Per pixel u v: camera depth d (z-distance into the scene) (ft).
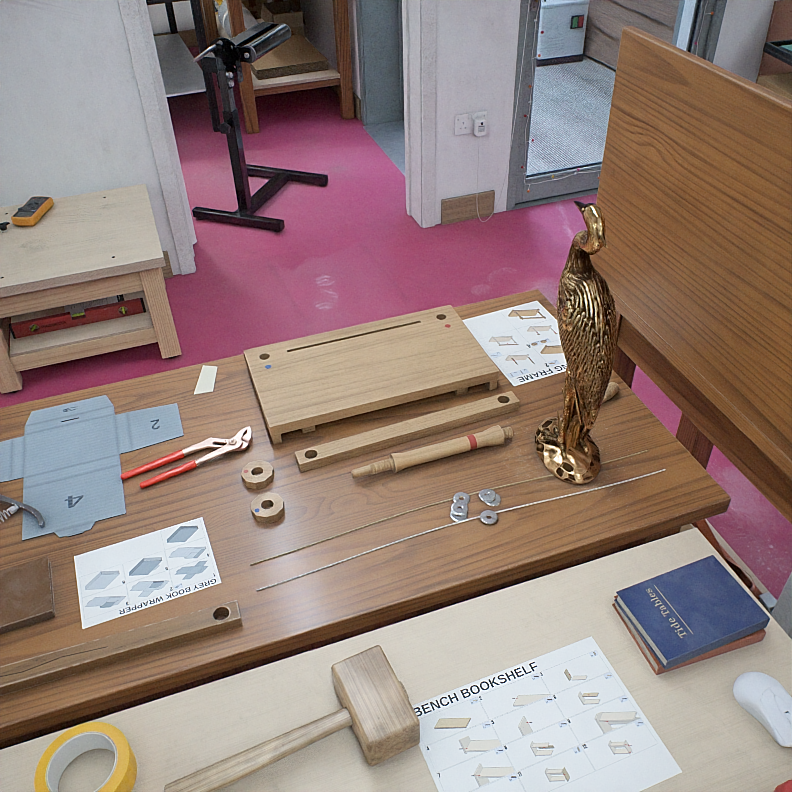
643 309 4.724
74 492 4.312
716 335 4.134
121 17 8.776
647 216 4.467
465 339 5.078
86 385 9.045
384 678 3.217
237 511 4.183
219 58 10.432
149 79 9.215
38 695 3.399
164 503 4.241
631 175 4.521
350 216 12.083
